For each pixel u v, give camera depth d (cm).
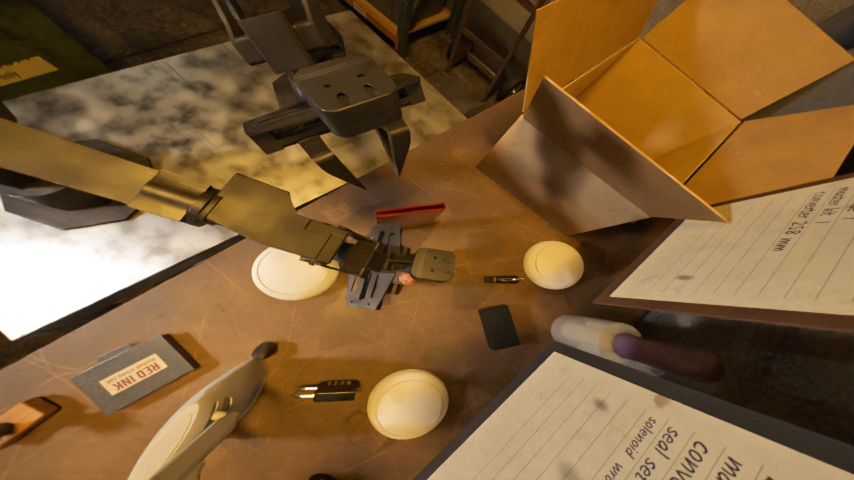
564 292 58.5
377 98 15.2
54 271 45.6
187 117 55.5
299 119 21.1
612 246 63.8
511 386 27.3
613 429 17.4
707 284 23.5
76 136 50.5
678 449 14.4
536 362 28.2
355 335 47.8
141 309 42.1
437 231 55.3
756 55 46.8
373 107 15.7
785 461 11.8
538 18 29.8
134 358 39.2
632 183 35.9
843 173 54.4
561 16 32.2
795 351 38.5
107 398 37.7
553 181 49.2
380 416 43.4
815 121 43.4
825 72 44.9
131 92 54.2
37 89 94.4
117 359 38.8
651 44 51.4
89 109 52.0
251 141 57.2
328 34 18.9
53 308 44.6
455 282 53.8
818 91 48.2
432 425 45.1
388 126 25.8
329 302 48.0
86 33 132.4
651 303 25.7
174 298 43.3
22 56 85.3
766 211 27.4
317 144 24.2
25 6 77.1
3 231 45.3
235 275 45.8
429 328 50.8
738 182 40.2
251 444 41.4
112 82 53.9
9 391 37.0
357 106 15.1
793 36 44.0
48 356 38.6
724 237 27.7
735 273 22.7
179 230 50.8
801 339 39.4
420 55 172.4
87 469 37.0
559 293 58.2
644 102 59.7
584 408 20.0
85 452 37.3
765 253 22.7
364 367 47.0
